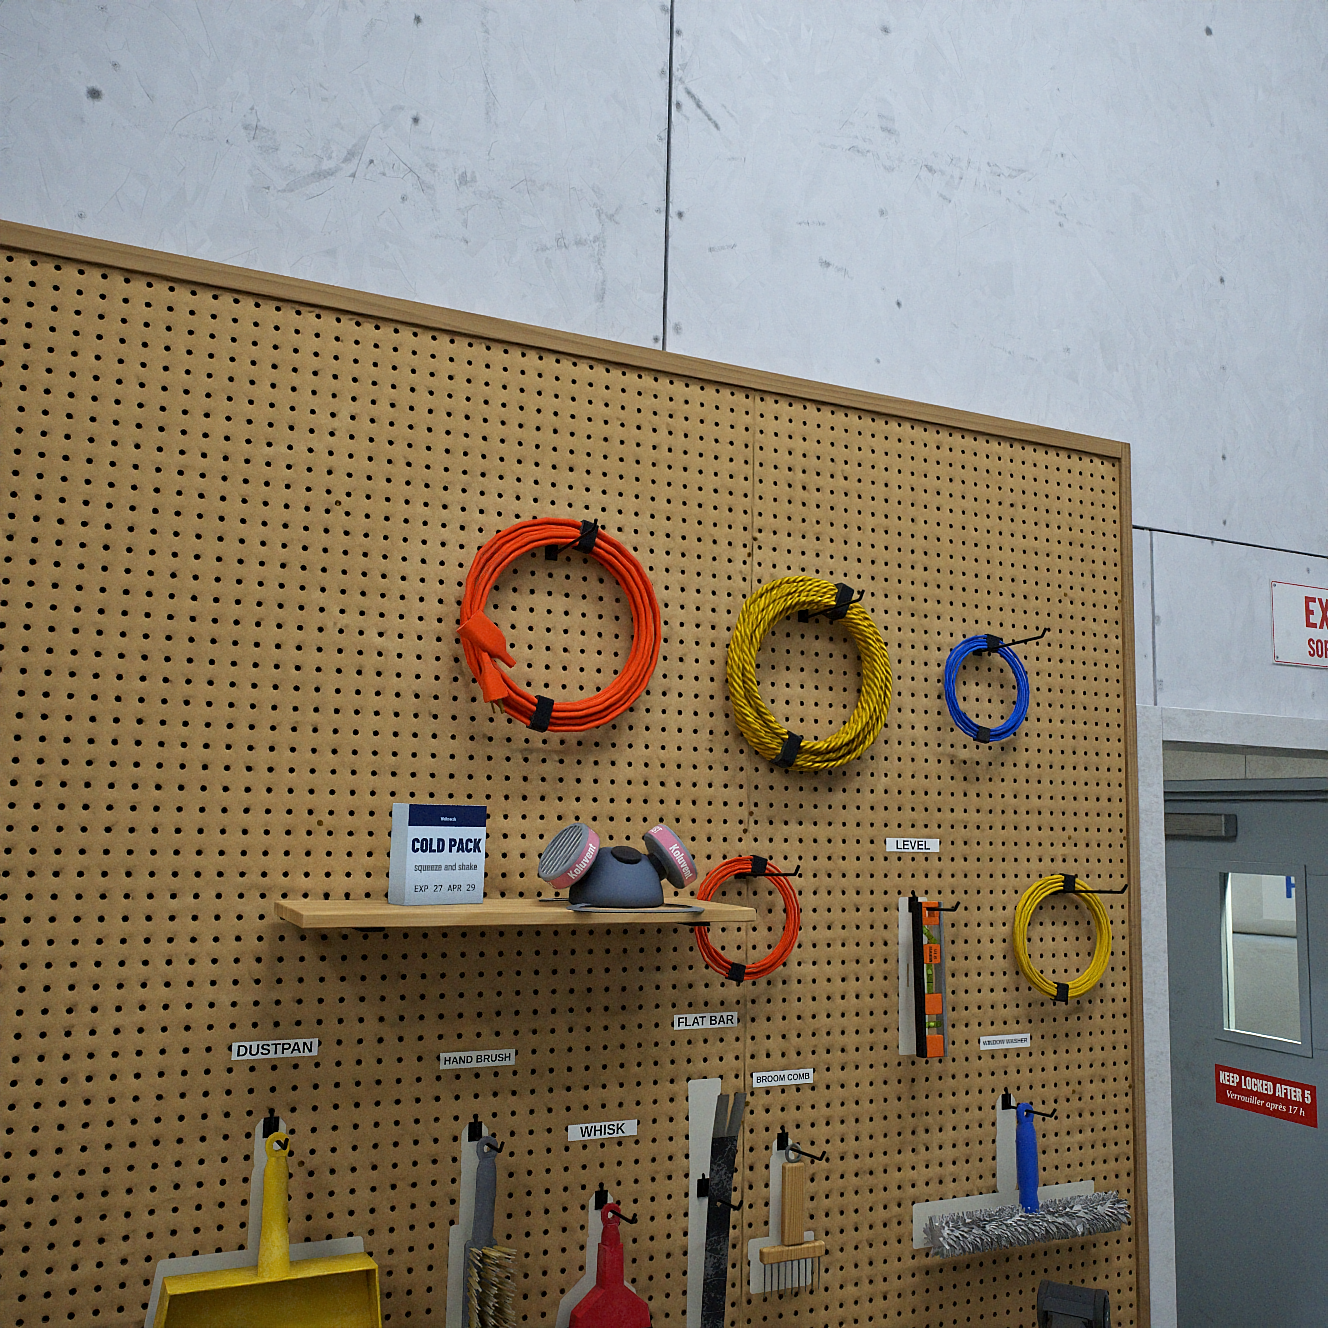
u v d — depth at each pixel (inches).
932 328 83.07
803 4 81.16
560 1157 65.47
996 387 84.95
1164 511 90.63
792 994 72.36
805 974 72.86
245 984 59.69
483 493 67.49
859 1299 72.25
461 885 60.87
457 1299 62.46
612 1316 63.69
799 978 72.66
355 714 64.26
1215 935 133.63
